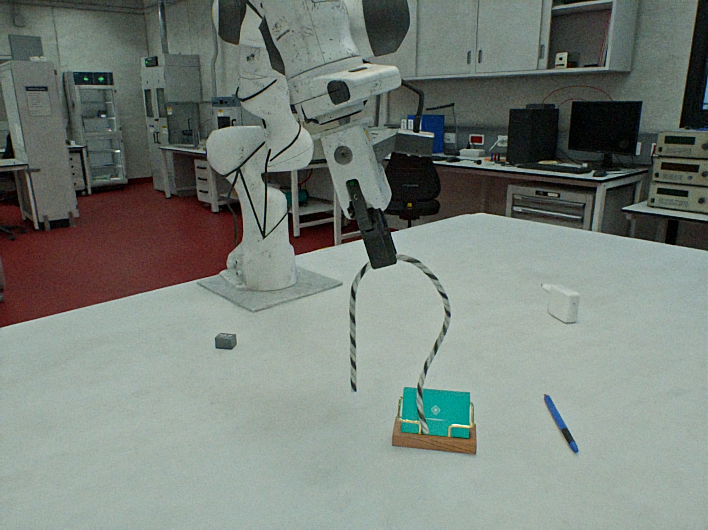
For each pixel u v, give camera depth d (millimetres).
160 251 4954
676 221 3348
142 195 8059
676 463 665
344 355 968
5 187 7965
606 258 1538
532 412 782
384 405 806
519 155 3610
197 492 628
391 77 534
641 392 830
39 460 686
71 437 734
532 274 1405
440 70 4097
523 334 1045
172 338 1046
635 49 3303
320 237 5394
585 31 3487
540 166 3345
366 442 719
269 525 578
